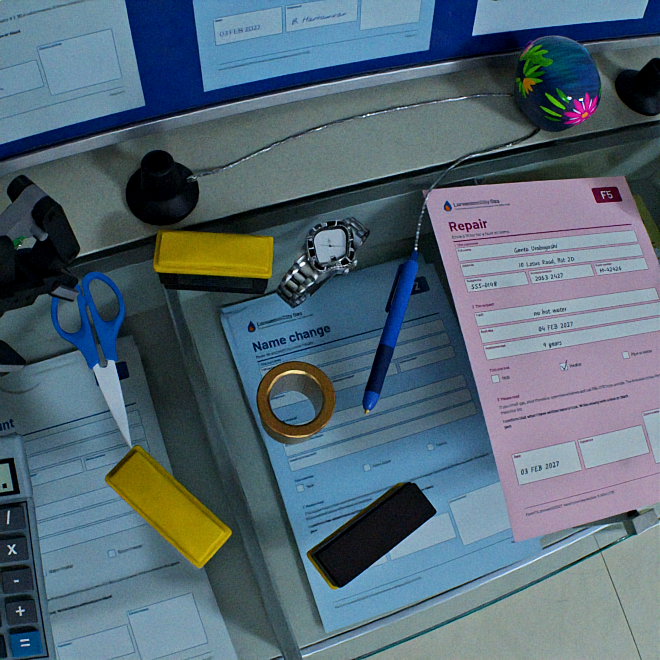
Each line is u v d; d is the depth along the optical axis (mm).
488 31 571
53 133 497
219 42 490
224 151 539
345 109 568
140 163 526
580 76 516
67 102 480
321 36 519
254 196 527
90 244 497
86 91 479
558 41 523
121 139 516
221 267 453
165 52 480
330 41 525
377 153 556
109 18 440
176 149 534
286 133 552
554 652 1242
